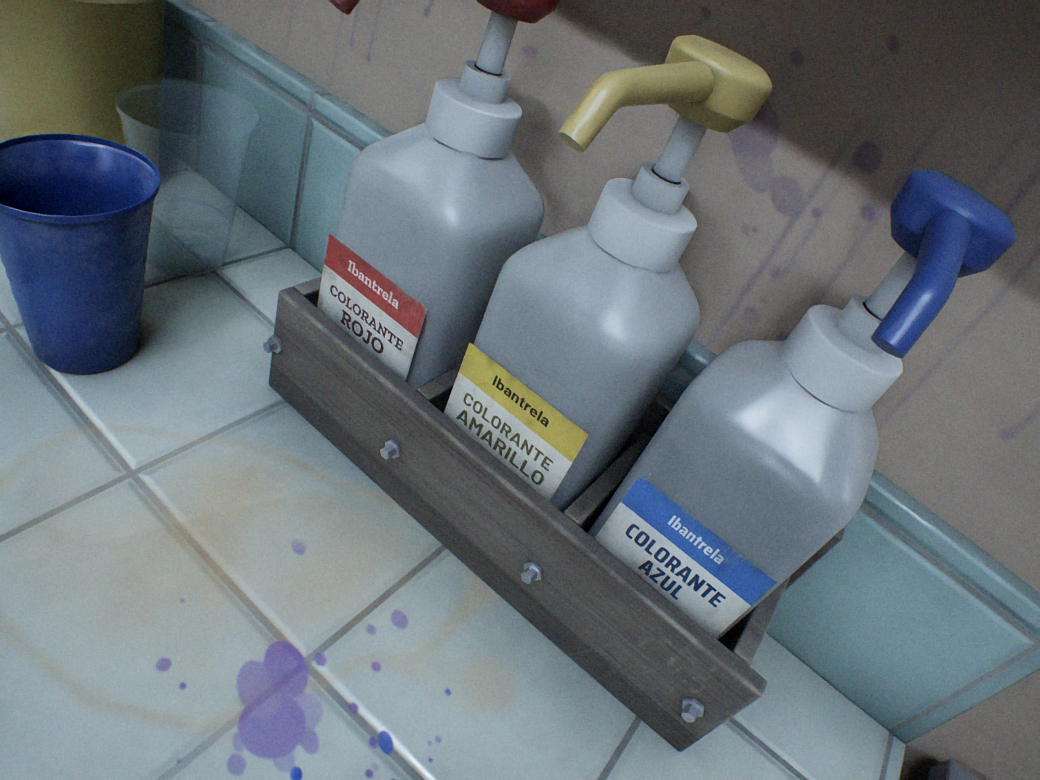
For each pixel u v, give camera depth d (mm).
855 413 188
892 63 200
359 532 270
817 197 231
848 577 271
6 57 301
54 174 256
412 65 309
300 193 375
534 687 247
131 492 246
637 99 141
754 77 170
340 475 288
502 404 239
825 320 189
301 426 300
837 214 230
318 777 198
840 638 286
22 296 243
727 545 206
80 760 177
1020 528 233
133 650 205
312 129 348
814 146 225
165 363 298
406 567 266
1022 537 234
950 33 187
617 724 247
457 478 255
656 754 243
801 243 241
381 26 310
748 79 169
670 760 243
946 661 259
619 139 266
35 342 262
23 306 247
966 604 245
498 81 220
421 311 243
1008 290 207
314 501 273
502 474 242
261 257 382
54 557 217
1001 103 187
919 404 239
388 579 259
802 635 297
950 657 257
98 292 248
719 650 217
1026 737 262
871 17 198
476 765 218
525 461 244
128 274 255
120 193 270
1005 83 184
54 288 237
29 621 199
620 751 239
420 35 300
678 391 284
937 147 202
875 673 282
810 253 241
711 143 245
